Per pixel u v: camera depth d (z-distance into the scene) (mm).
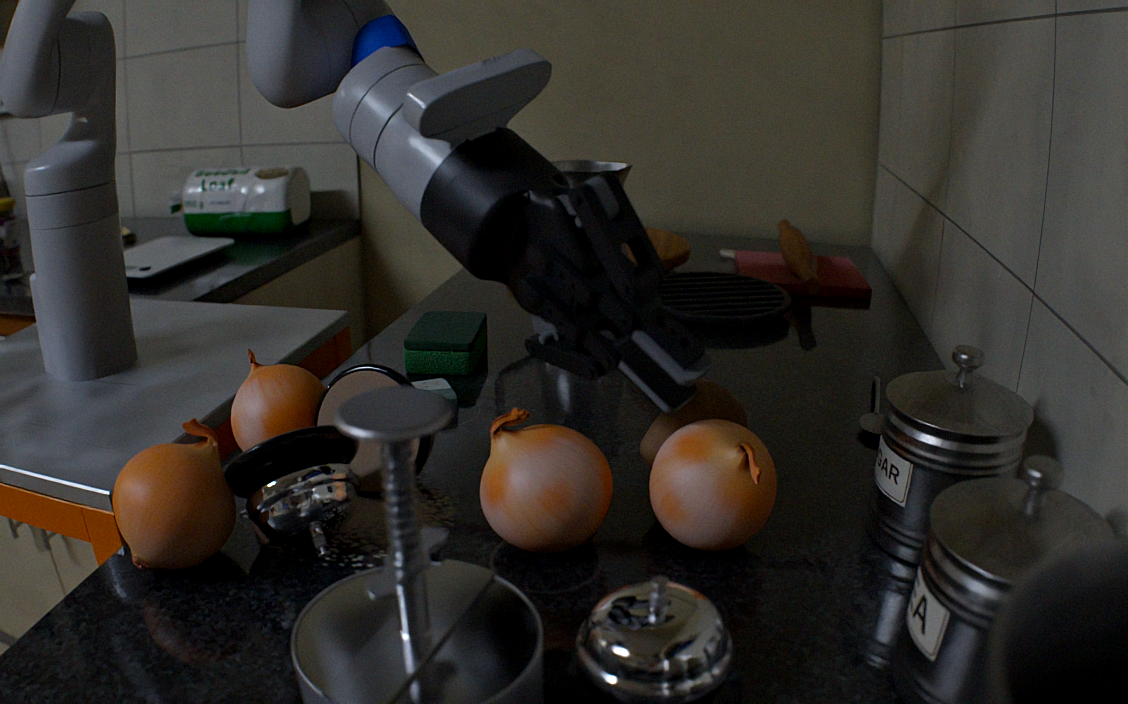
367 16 508
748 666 388
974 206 690
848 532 503
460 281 1061
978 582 306
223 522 443
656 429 525
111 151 637
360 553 484
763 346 834
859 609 426
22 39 531
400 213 1451
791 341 849
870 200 1269
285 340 769
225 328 803
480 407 691
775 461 598
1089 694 162
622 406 694
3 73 565
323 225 1418
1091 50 407
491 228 426
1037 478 311
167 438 563
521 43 1308
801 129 1258
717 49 1245
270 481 449
